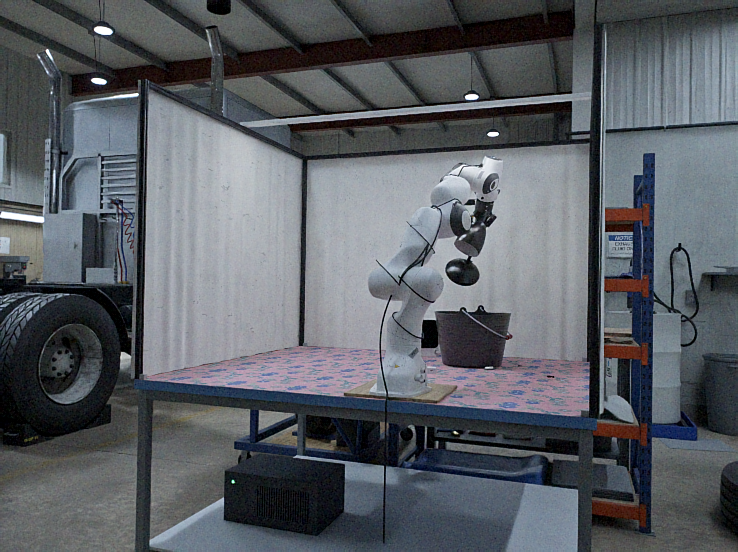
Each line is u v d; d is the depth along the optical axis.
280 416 5.233
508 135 15.516
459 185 2.155
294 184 3.218
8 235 11.273
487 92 13.293
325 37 10.434
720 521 3.018
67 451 4.054
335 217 3.254
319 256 3.284
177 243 2.312
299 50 10.652
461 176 2.398
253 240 2.823
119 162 6.839
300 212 3.301
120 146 6.951
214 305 2.537
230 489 2.331
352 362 2.626
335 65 10.643
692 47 5.346
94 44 10.896
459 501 2.588
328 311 3.264
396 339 1.872
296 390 1.910
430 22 9.763
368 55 10.429
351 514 2.420
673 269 5.366
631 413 3.141
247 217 2.783
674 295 5.359
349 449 3.560
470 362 2.487
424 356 2.898
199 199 2.430
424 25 9.870
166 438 4.433
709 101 5.310
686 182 5.343
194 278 2.400
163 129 2.226
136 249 2.097
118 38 10.572
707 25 5.326
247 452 3.752
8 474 3.555
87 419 4.671
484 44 9.760
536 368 2.533
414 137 16.357
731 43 5.261
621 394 3.497
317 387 1.972
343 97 13.756
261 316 2.921
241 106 6.851
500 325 2.495
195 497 3.226
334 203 3.259
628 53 5.538
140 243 2.080
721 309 5.235
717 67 5.294
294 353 2.930
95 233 6.919
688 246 5.329
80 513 2.979
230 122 2.595
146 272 2.136
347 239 3.227
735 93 5.244
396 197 3.140
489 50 10.891
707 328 5.268
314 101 14.126
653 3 5.199
